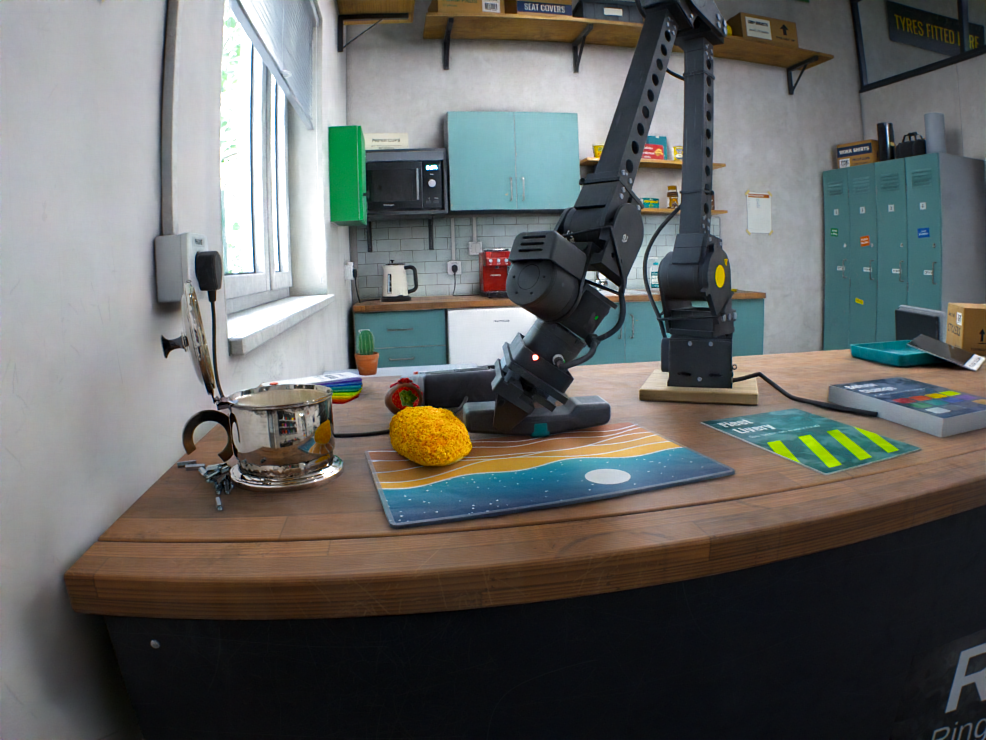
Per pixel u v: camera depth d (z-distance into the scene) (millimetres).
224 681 415
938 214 3151
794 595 477
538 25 3602
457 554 404
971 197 3164
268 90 2016
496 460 591
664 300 848
